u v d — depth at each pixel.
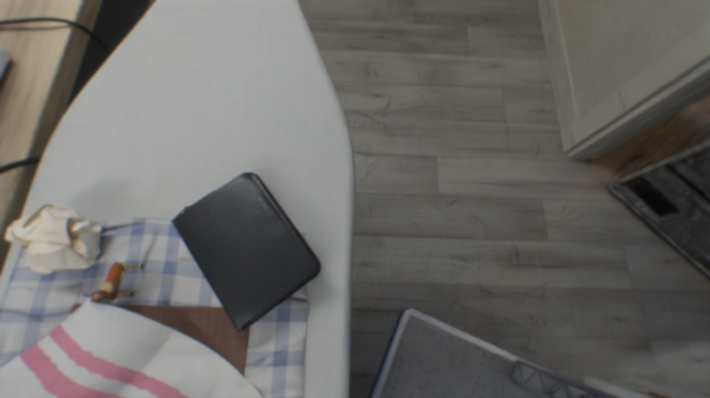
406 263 1.237
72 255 0.300
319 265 0.323
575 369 1.149
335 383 0.308
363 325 1.165
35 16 0.419
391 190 1.322
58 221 0.296
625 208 1.338
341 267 0.340
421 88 1.474
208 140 0.377
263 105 0.394
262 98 0.397
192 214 0.321
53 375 0.267
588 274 1.251
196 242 0.314
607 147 1.293
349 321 0.330
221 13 0.433
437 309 1.191
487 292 1.216
